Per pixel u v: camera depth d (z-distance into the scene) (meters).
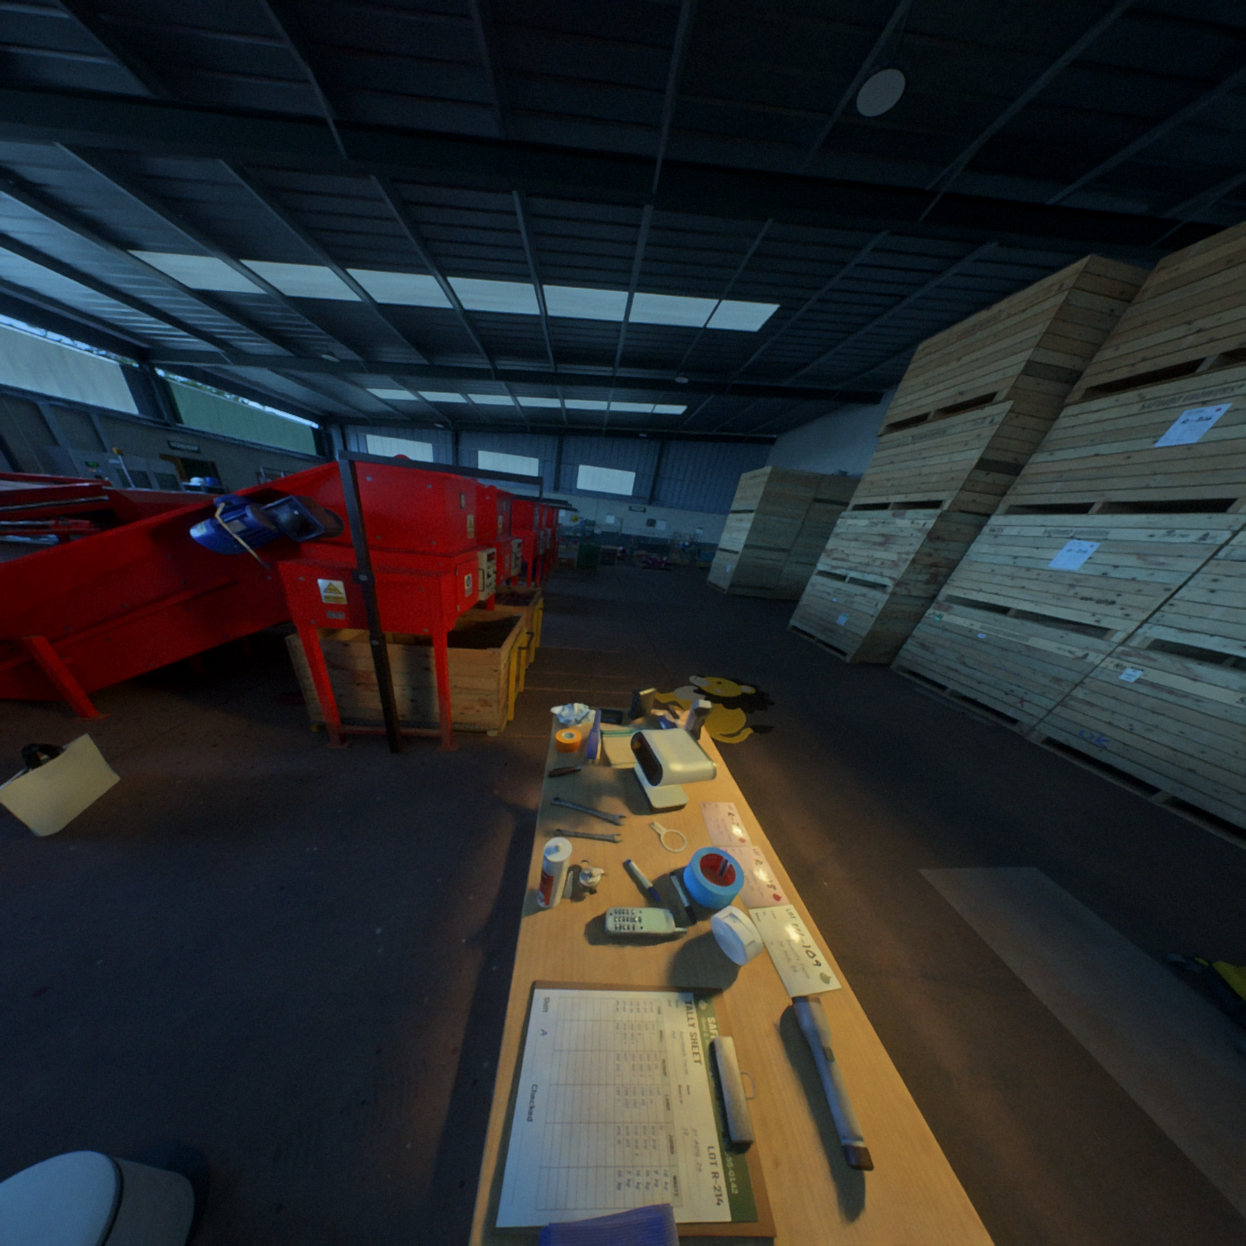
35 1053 0.890
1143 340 2.815
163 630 1.892
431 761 2.041
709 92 2.992
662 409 11.691
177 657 1.977
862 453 9.905
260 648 3.143
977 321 3.627
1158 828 2.220
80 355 7.034
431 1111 0.876
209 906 1.234
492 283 5.562
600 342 7.313
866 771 2.438
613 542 16.496
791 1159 0.447
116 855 1.358
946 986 1.262
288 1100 0.867
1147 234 4.054
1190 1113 1.026
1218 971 1.331
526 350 7.775
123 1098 0.842
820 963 0.659
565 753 1.156
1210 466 2.453
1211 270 2.538
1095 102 2.995
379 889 1.351
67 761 1.463
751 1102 0.488
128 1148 0.782
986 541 3.736
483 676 2.017
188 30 2.693
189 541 1.677
